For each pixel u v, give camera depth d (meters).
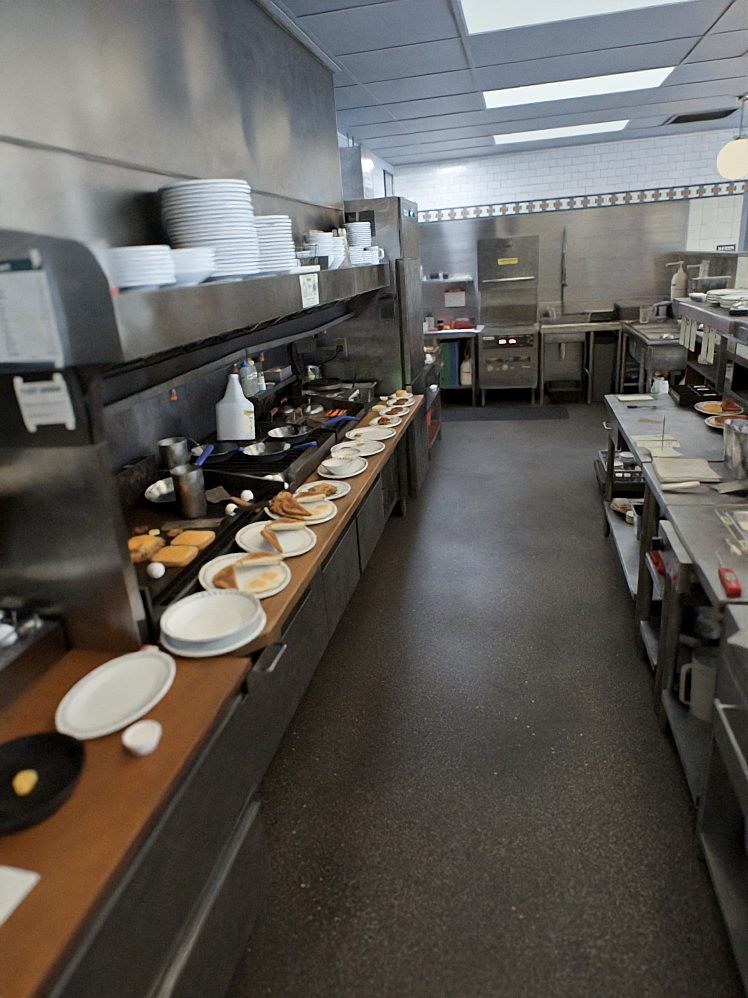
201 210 1.807
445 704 2.655
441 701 2.675
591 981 1.620
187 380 2.046
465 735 2.477
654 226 7.292
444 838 2.048
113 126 1.685
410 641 3.109
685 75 4.400
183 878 1.266
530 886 1.872
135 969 1.110
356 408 3.755
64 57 1.504
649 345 5.555
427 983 1.644
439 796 2.208
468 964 1.680
